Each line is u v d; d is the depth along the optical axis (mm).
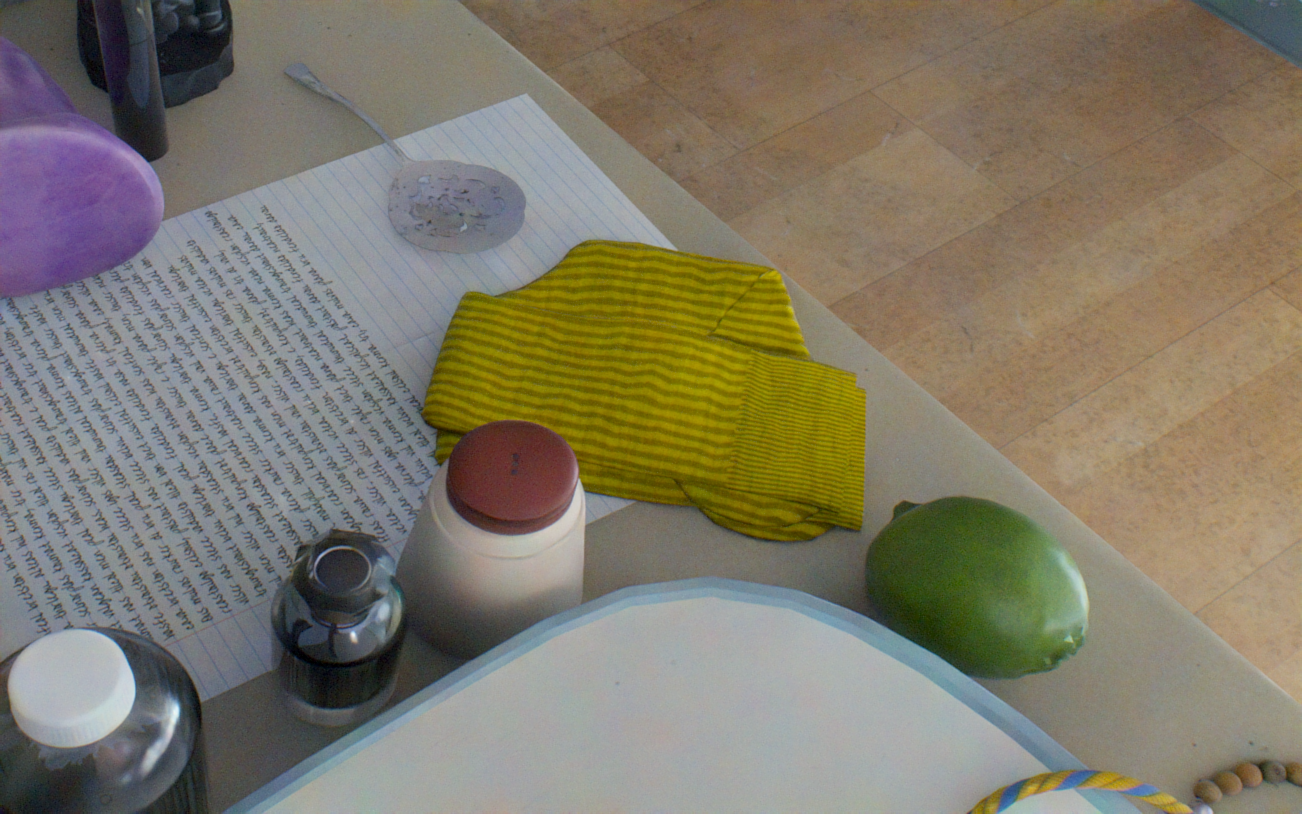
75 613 659
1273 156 1879
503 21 1972
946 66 1952
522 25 1969
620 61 1936
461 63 866
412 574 640
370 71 860
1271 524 1572
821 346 758
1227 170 1862
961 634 623
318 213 795
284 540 683
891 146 1865
